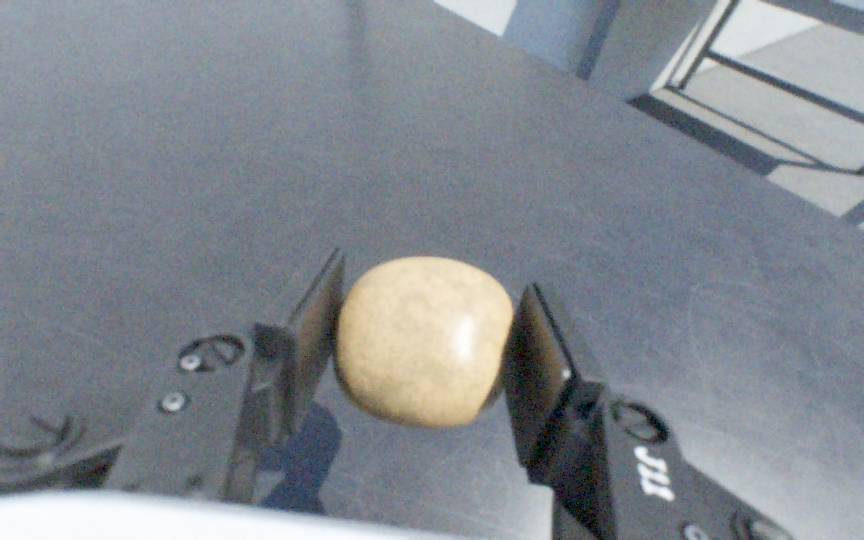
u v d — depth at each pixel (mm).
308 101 427
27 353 226
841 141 1950
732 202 377
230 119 393
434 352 83
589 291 291
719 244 337
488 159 387
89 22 503
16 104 378
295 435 210
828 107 1739
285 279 275
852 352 277
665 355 262
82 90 403
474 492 200
